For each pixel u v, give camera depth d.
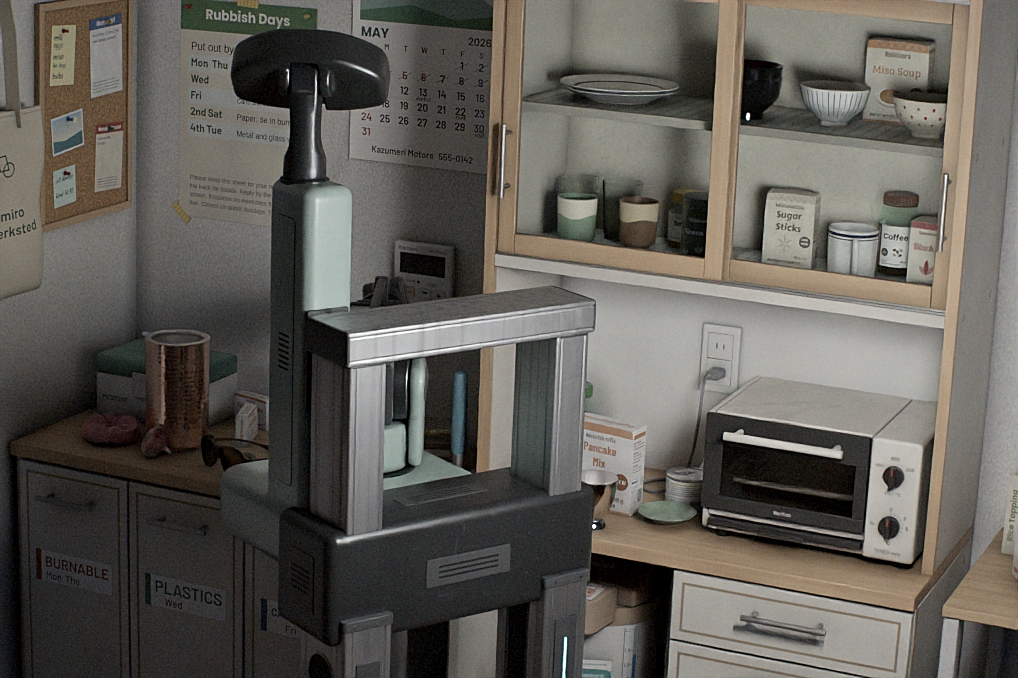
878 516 3.505
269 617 3.899
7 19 3.815
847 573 3.504
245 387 4.348
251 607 3.911
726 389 3.896
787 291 3.509
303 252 3.073
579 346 3.246
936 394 3.744
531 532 3.266
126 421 4.104
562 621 3.326
